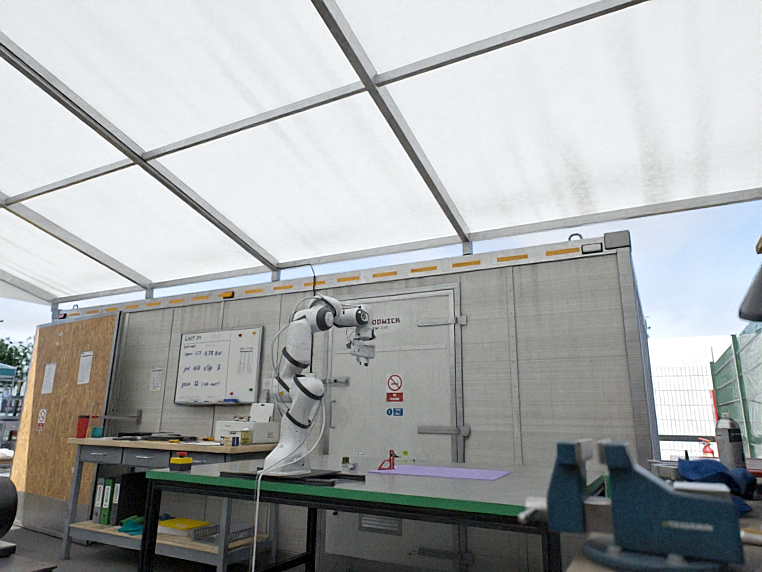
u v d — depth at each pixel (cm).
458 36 219.9
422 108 259.9
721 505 62.6
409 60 235.2
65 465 459.4
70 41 251.6
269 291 422.3
